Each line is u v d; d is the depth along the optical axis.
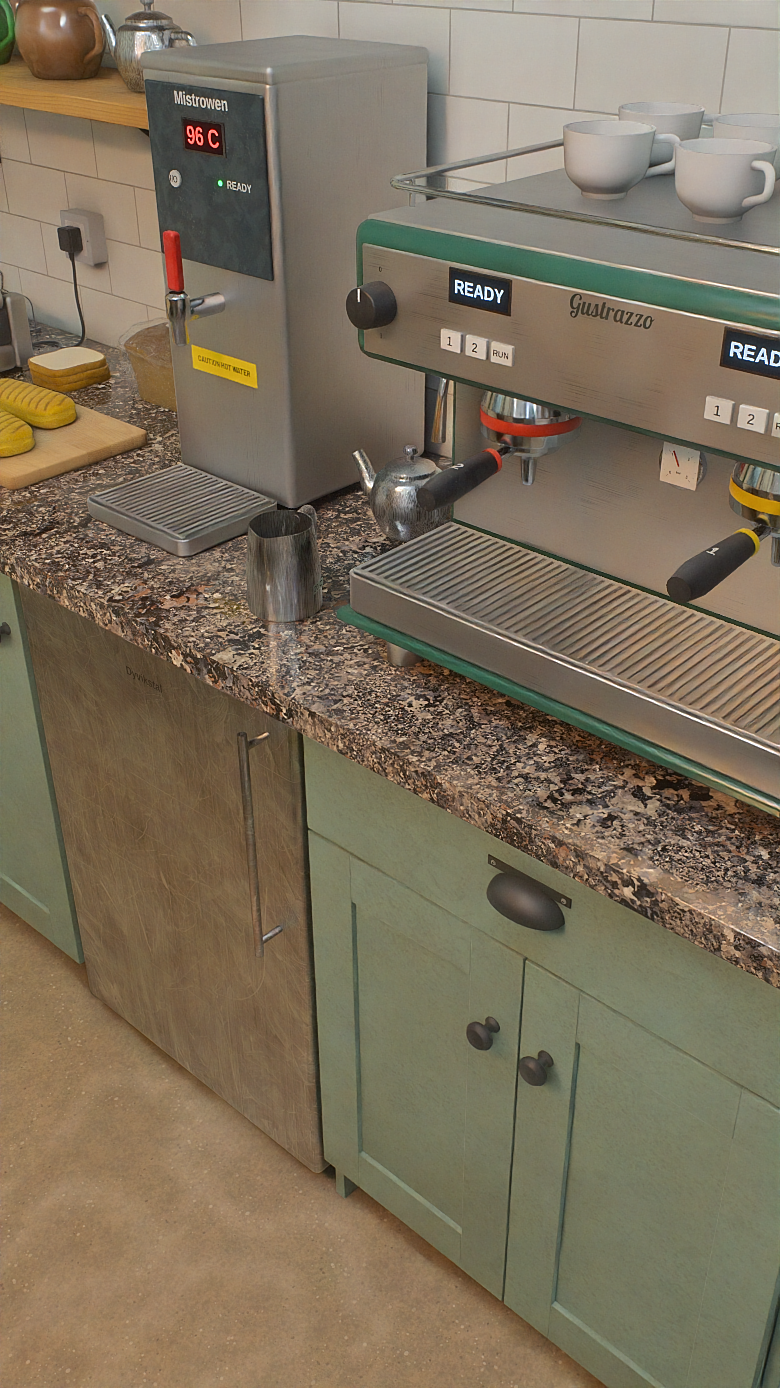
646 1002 1.248
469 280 1.155
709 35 1.442
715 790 1.241
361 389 1.780
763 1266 1.285
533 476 1.310
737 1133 1.234
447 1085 1.565
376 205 1.677
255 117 1.515
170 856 1.799
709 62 1.453
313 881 1.574
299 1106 1.832
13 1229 1.863
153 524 1.694
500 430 1.249
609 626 1.280
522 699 1.275
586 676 1.213
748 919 1.086
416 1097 1.625
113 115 1.806
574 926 1.276
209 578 1.625
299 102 1.525
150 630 1.523
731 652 1.300
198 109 1.574
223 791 1.631
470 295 1.161
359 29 1.762
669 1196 1.356
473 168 1.724
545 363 1.136
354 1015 1.634
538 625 1.282
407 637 1.366
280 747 1.503
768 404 1.006
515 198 1.289
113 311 2.393
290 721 1.400
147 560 1.669
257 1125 1.952
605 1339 1.548
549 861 1.202
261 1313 1.752
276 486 1.765
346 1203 1.896
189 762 1.660
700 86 1.471
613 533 1.350
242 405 1.746
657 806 1.219
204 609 1.555
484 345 1.169
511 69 1.627
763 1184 1.238
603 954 1.263
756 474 1.085
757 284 1.010
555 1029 1.362
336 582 1.614
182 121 1.600
